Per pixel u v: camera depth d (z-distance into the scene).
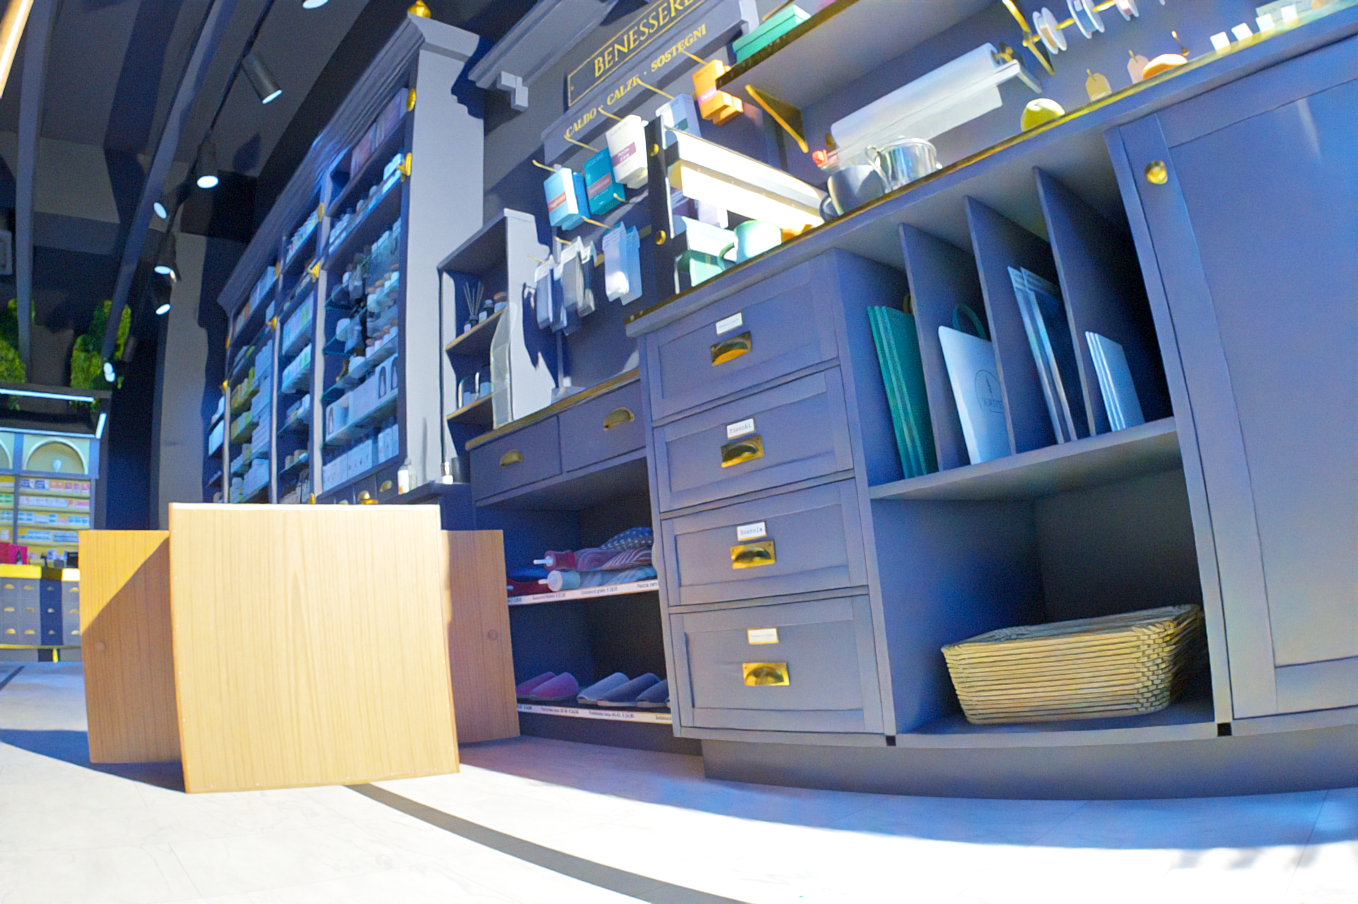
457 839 1.160
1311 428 0.822
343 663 1.658
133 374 10.628
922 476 1.204
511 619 2.512
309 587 1.658
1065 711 1.076
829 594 1.308
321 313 4.111
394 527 1.794
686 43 2.491
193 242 6.815
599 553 2.281
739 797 1.354
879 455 1.312
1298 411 0.834
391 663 1.715
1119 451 1.065
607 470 2.086
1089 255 1.191
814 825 1.123
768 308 1.460
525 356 2.842
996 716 1.146
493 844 1.131
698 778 1.547
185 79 4.378
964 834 0.973
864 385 1.326
